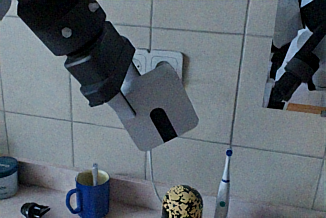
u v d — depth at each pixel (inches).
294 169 30.20
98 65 17.26
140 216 33.19
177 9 28.44
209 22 28.12
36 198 35.12
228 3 27.30
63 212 33.18
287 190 30.98
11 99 35.49
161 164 33.42
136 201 34.57
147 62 30.08
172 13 28.65
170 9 28.59
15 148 37.38
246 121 29.94
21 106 35.45
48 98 34.32
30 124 35.87
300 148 29.48
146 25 29.52
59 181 36.26
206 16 28.04
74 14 15.77
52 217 32.39
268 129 29.67
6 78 34.83
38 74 33.74
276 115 29.12
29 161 36.72
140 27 29.70
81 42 16.44
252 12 27.06
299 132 29.08
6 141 37.39
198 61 29.36
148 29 29.58
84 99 33.32
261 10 26.85
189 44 29.10
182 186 26.25
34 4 15.16
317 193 30.36
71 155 35.79
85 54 17.26
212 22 28.07
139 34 29.92
